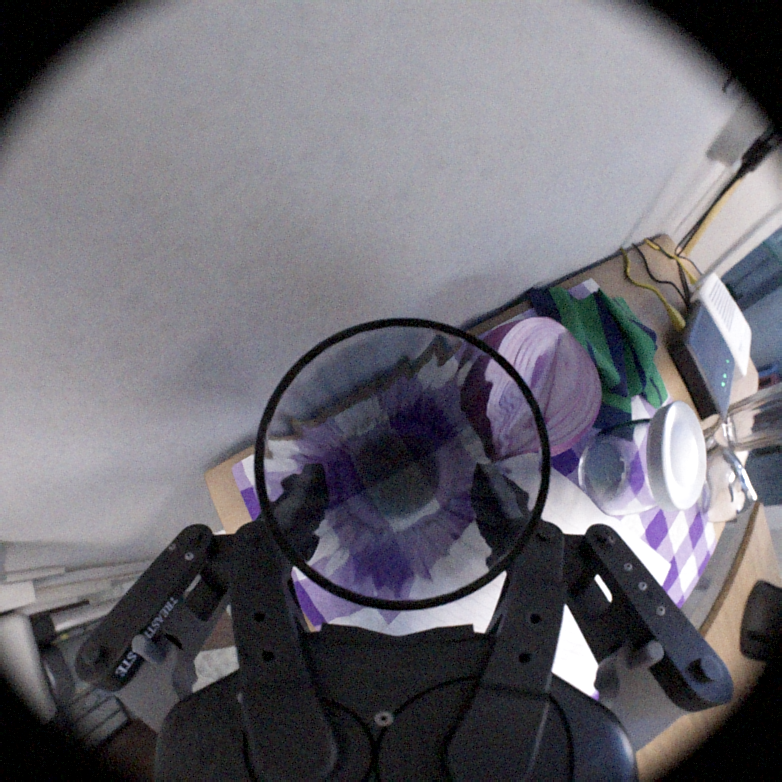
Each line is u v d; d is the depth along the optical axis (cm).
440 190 7.5
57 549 10.7
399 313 13.4
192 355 8.2
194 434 12.4
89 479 8.7
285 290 8.4
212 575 5.8
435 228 9.1
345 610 12.4
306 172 5.1
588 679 8.4
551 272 18.5
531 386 11.8
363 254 8.8
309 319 10.4
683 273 22.1
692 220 27.8
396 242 9.0
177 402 9.6
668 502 6.9
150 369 7.3
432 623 12.0
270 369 11.7
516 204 9.5
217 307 7.3
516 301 20.3
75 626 10.8
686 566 10.2
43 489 5.9
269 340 10.1
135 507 15.0
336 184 5.8
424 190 7.3
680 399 16.0
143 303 5.3
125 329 5.4
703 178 12.3
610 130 5.5
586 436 15.2
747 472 48.1
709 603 12.3
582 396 10.5
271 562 5.6
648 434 8.7
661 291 20.5
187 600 5.3
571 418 10.4
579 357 11.6
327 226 7.0
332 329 11.7
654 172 9.2
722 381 13.0
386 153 5.5
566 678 8.9
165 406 9.3
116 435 8.3
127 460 10.1
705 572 39.3
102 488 10.1
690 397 16.0
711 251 26.8
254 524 6.8
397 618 12.2
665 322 18.9
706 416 14.0
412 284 11.8
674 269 22.6
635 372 14.6
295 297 8.9
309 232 6.9
